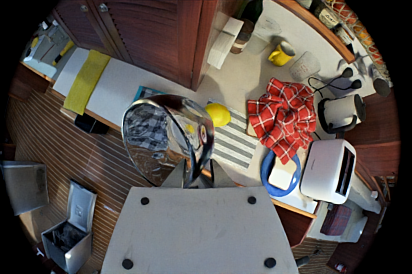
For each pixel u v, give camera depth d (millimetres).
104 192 1292
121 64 513
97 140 1318
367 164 518
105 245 1238
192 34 260
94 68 489
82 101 475
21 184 702
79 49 491
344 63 396
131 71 516
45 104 1239
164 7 208
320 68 553
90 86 482
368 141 405
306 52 525
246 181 538
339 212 976
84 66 482
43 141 1214
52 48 502
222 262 66
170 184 143
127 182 1329
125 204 98
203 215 93
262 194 108
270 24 496
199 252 71
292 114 489
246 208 97
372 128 390
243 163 537
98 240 1232
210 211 96
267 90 539
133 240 74
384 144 300
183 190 113
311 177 502
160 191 111
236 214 94
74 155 1272
